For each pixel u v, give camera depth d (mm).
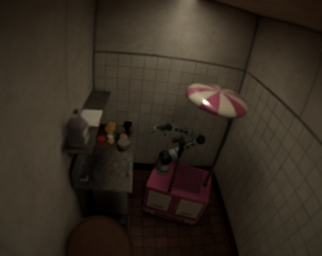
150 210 2385
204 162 3181
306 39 1175
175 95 2470
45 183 1072
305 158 1221
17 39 625
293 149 1387
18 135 755
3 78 586
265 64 1857
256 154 1979
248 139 2184
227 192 2548
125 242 1364
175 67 2261
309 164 1164
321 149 1052
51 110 1152
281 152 1552
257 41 1985
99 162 1975
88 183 1736
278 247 1270
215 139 2914
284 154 1504
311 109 1190
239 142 2399
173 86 2399
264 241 1502
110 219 1520
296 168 1314
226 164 2706
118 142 2198
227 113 1422
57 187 1286
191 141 2281
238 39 2068
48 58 994
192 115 2651
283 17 1242
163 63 2226
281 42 1538
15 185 708
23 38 672
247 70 2260
